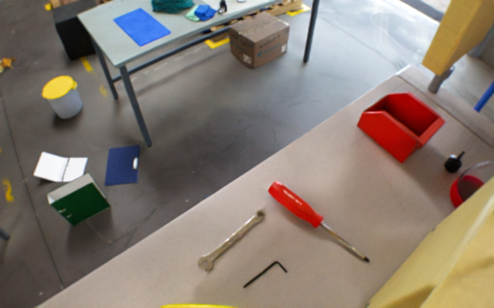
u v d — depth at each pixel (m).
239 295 0.445
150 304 0.432
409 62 2.923
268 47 2.671
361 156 0.597
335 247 0.490
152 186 2.058
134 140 2.284
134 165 2.148
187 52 2.916
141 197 2.007
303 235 0.502
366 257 0.474
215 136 2.314
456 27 0.480
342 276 0.461
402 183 0.561
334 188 0.555
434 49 0.539
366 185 0.559
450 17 0.480
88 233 1.843
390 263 0.472
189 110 2.466
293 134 2.335
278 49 2.798
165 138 2.298
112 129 2.345
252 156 2.213
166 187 2.056
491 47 2.875
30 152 2.205
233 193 0.547
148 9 1.916
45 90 2.258
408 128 0.639
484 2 0.439
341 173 0.574
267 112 2.462
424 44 3.142
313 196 0.545
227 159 2.195
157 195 2.019
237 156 2.211
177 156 2.204
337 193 0.549
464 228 0.288
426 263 0.316
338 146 0.611
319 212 0.527
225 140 2.293
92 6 2.650
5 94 2.605
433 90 0.704
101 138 2.292
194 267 0.469
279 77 2.712
